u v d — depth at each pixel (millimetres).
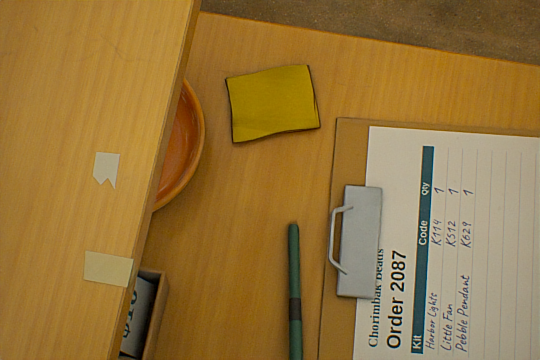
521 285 1265
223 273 1283
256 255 1288
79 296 894
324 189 1306
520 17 1910
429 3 1922
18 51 953
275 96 1333
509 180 1298
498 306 1259
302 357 1244
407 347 1250
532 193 1293
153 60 947
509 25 1907
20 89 943
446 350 1248
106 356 881
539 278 1266
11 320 891
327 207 1300
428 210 1291
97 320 889
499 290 1264
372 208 1289
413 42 1904
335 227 1291
